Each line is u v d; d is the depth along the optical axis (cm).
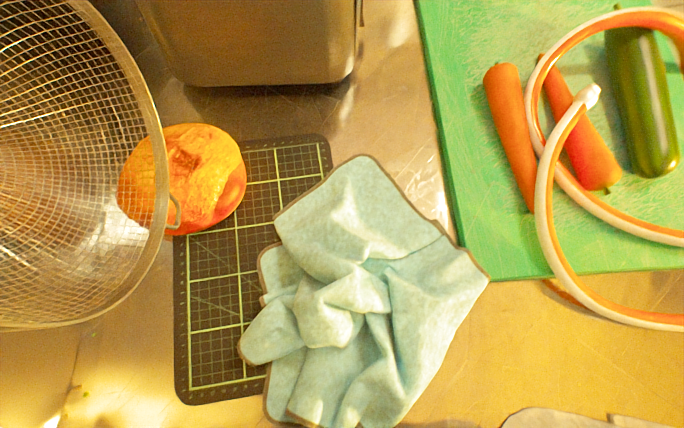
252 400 35.1
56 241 33.9
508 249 39.3
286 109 46.2
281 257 39.3
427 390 35.8
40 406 32.4
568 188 40.6
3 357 29.3
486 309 38.6
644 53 43.4
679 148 40.6
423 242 39.5
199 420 34.4
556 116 43.8
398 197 42.3
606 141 44.1
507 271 38.5
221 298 37.9
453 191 41.9
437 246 40.5
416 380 32.5
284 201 41.7
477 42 48.7
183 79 44.1
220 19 36.6
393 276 37.6
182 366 35.7
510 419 34.9
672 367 37.3
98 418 34.4
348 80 48.0
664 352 37.7
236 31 38.0
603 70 47.7
